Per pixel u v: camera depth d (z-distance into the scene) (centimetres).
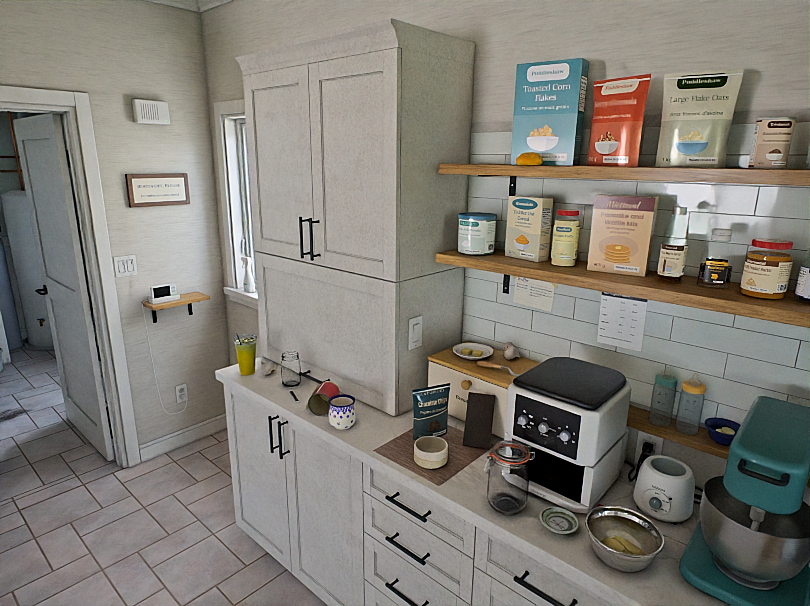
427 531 153.9
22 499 279.5
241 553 242.8
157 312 305.6
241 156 305.3
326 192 187.5
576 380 140.4
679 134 128.9
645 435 152.8
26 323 493.6
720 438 140.5
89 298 288.2
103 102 264.7
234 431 229.7
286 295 217.7
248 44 267.3
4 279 480.4
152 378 310.8
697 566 113.5
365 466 168.6
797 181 107.7
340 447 170.4
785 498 97.5
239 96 281.7
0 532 254.9
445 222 185.0
